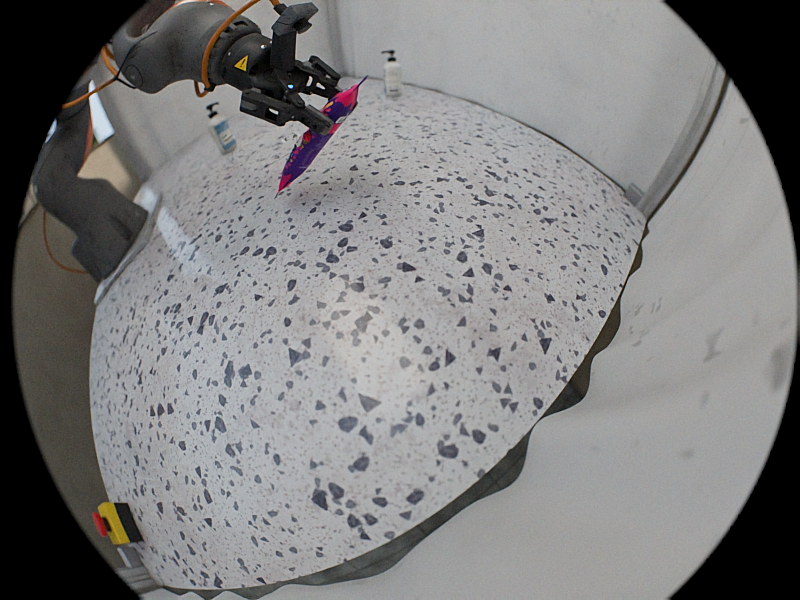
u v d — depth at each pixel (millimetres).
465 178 326
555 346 201
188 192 384
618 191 353
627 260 255
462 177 327
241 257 262
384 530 131
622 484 54
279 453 160
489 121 469
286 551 112
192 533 95
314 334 212
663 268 148
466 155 364
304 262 253
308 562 108
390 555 641
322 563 110
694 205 124
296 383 190
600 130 324
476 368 195
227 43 89
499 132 433
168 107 447
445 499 144
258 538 114
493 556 67
